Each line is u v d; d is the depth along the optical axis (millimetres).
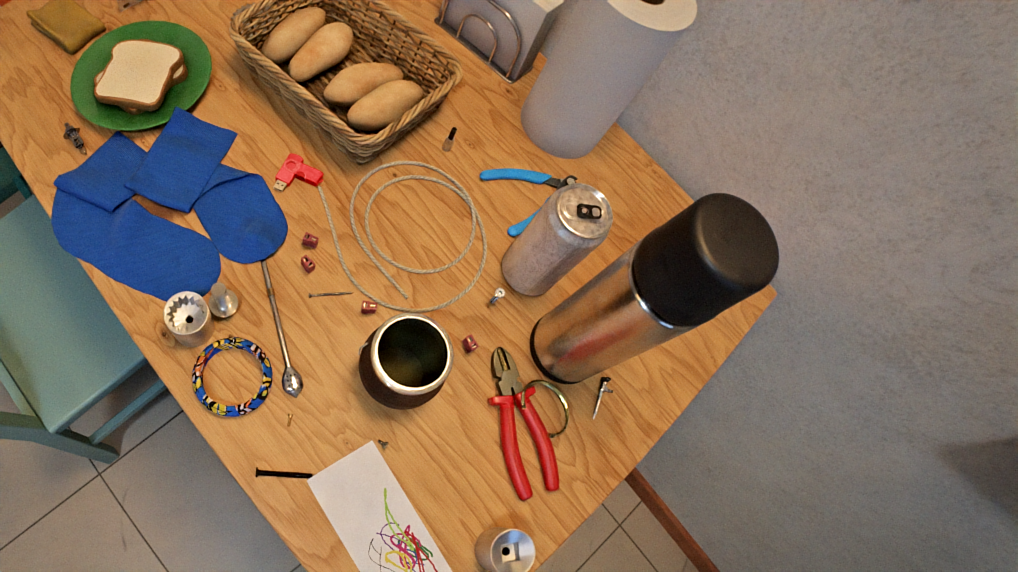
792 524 872
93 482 1275
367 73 660
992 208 432
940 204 457
